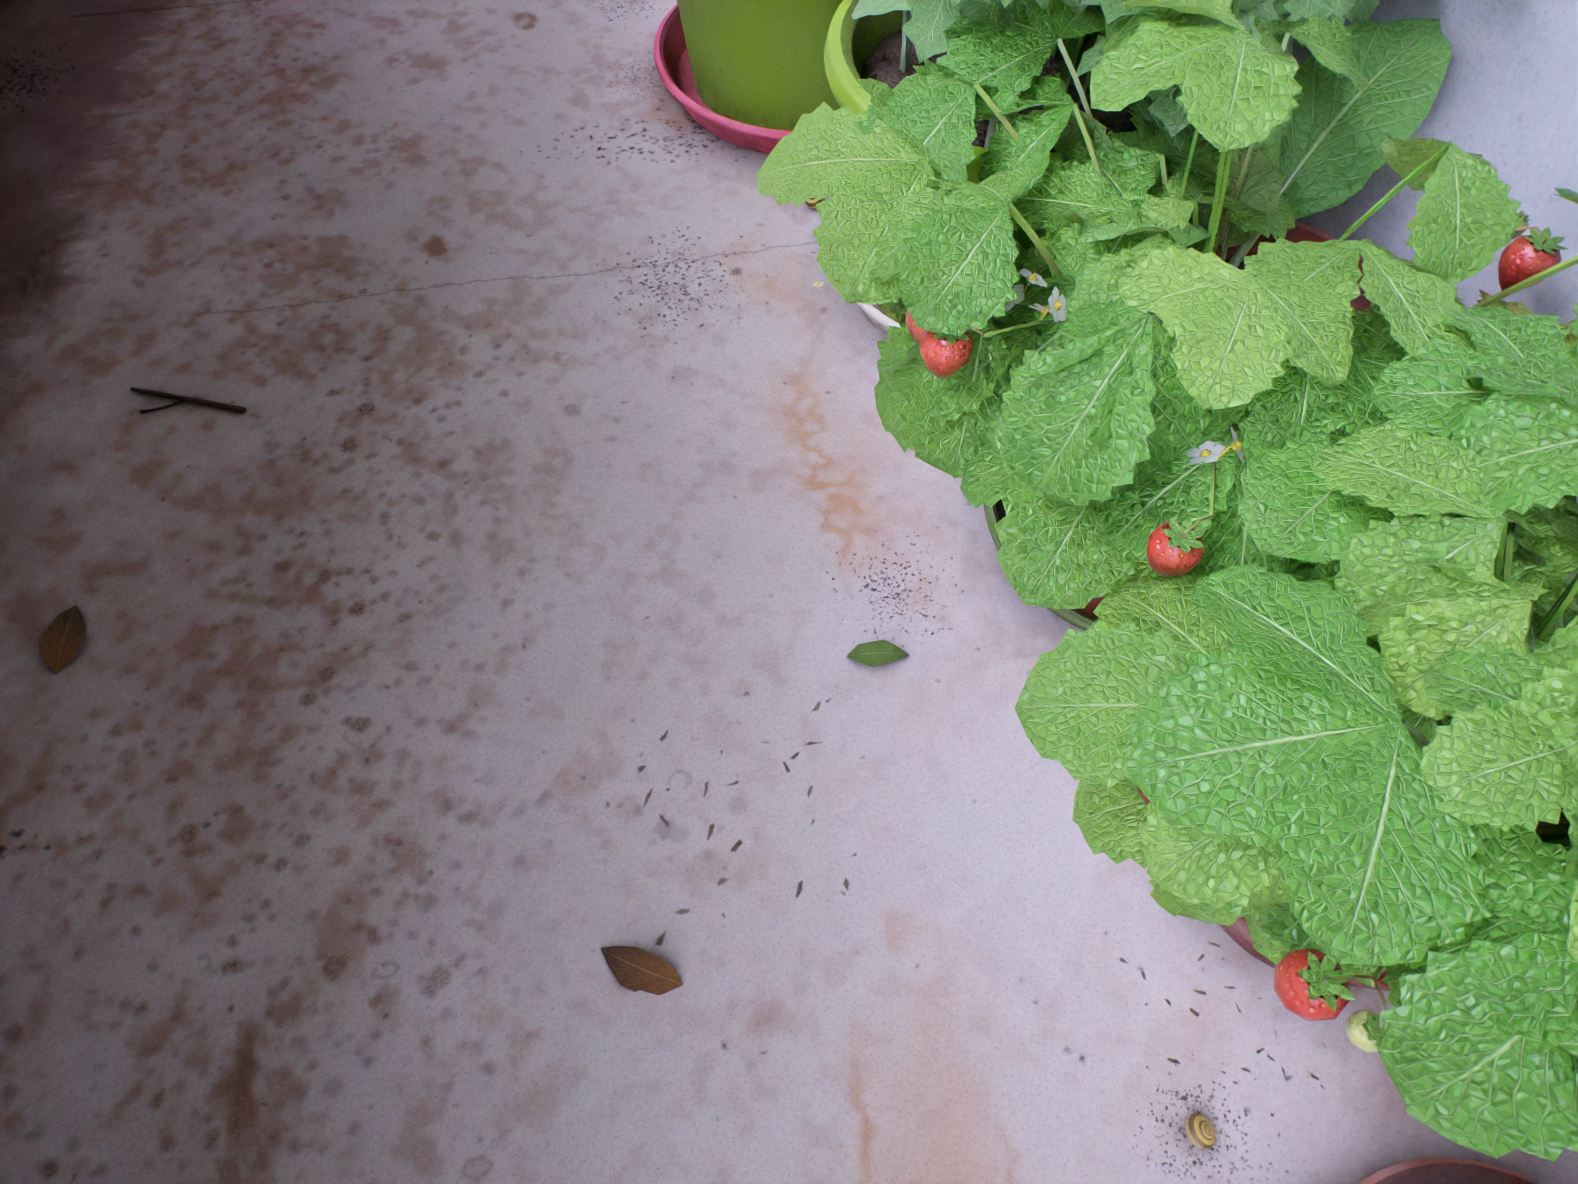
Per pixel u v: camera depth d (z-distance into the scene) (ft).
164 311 2.805
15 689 2.207
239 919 1.964
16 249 2.923
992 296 1.498
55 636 2.250
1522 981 0.959
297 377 2.687
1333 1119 1.816
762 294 2.879
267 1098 1.805
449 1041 1.858
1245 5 1.568
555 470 2.542
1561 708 1.008
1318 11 1.665
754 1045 1.863
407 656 2.265
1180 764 1.094
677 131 3.258
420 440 2.584
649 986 1.909
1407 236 2.140
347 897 1.989
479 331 2.785
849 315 2.841
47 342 2.737
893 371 1.789
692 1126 1.793
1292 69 1.244
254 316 2.800
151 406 2.627
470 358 2.733
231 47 3.455
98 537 2.415
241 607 2.323
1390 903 1.007
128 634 2.282
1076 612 2.232
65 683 2.217
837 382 2.710
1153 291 1.415
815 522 2.473
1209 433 1.447
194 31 3.500
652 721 2.193
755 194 3.103
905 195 1.636
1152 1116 1.814
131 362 2.705
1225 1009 1.909
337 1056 1.842
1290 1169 1.774
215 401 2.640
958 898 2.008
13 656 2.248
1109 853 1.319
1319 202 1.985
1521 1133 0.957
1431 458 1.273
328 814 2.075
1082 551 1.552
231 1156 1.757
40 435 2.572
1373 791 1.038
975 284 1.502
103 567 2.372
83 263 2.898
